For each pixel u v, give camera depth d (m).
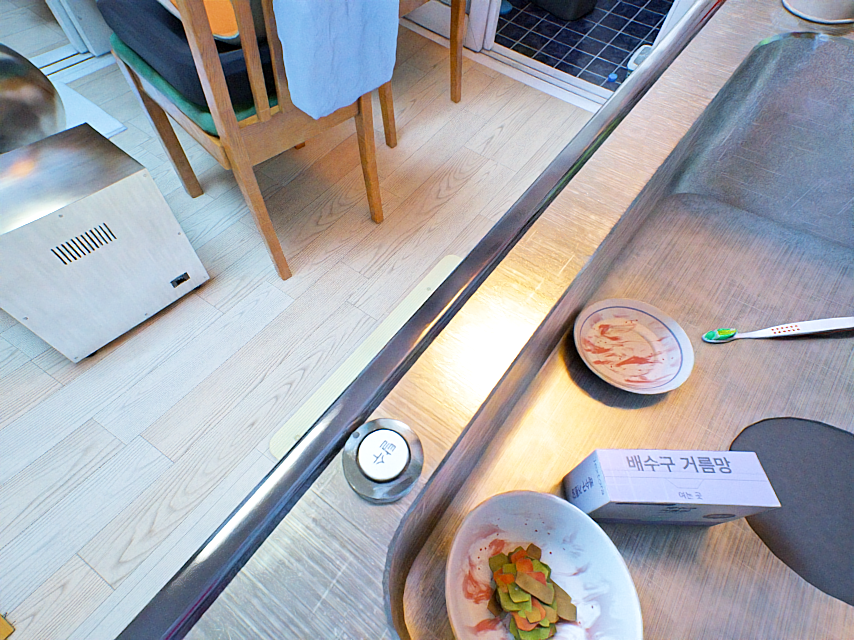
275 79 1.015
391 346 0.318
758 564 0.449
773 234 0.651
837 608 0.438
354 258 1.448
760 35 0.530
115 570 1.007
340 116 1.209
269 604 0.246
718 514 0.413
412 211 1.562
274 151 1.141
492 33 1.975
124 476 1.096
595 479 0.400
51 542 1.030
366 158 1.342
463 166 1.683
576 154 0.426
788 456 0.505
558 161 0.421
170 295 1.283
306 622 0.243
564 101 1.885
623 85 0.477
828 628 0.430
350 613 0.245
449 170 1.670
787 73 0.559
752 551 0.454
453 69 1.772
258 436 1.149
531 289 0.356
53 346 1.133
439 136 1.758
